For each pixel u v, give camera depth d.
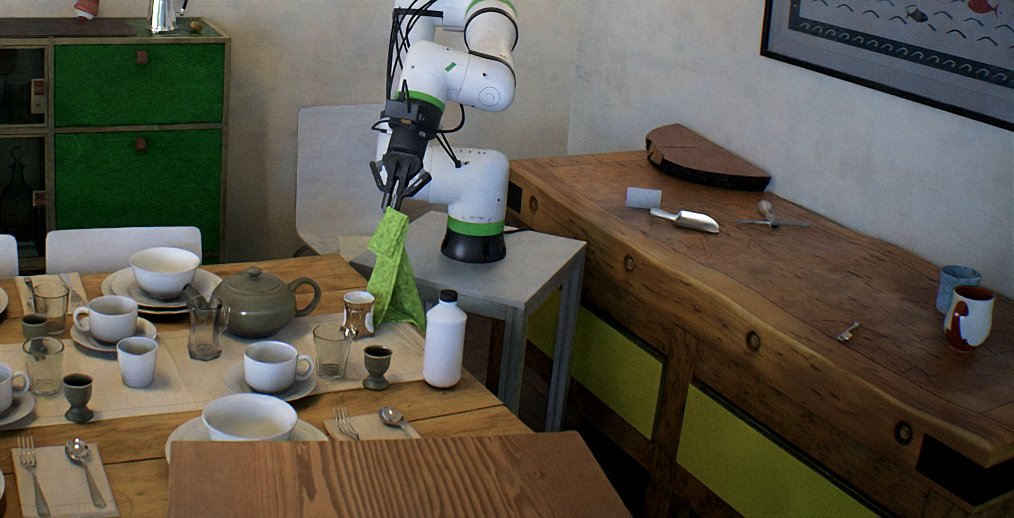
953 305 1.980
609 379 2.673
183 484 1.157
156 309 2.131
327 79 3.724
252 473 1.192
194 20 3.431
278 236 3.746
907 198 2.578
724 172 3.045
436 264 2.538
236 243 3.694
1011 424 1.644
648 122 3.639
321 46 3.698
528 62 3.995
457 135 3.935
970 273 2.185
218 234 3.257
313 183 3.583
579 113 4.041
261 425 1.652
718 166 3.087
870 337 2.058
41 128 3.019
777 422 2.103
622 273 2.625
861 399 1.870
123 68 3.080
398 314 2.187
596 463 1.244
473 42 2.463
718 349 2.272
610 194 2.974
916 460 1.729
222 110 3.204
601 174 3.133
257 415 1.656
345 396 1.846
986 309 1.937
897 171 2.614
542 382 3.492
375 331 2.115
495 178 2.544
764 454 2.120
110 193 3.119
